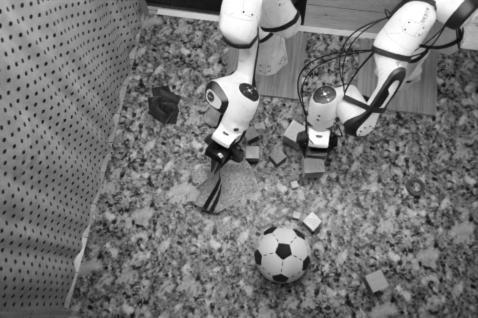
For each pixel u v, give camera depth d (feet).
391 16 4.066
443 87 6.005
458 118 5.860
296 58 6.154
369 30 9.224
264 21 4.991
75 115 4.736
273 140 5.813
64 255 5.074
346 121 4.420
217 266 5.316
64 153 4.644
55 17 4.156
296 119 5.901
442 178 5.608
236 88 4.262
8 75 3.558
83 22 4.732
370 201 5.532
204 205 5.372
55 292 4.919
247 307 5.165
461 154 5.703
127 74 6.113
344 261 5.308
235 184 5.593
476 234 5.381
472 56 6.144
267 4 4.706
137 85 6.103
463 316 5.092
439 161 5.679
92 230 5.484
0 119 3.523
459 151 5.716
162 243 5.416
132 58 9.121
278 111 5.943
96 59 5.219
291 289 5.218
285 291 5.212
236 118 4.353
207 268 5.312
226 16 3.950
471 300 5.145
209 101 4.458
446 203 5.507
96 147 5.435
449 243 5.354
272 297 5.194
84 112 5.038
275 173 5.669
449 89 5.994
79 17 4.631
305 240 4.929
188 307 5.178
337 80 6.071
